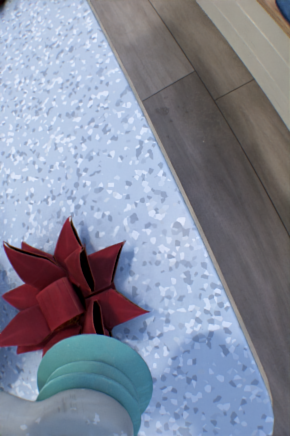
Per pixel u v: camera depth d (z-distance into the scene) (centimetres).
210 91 94.9
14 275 17.5
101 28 18.9
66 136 17.7
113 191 15.9
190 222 14.1
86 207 16.3
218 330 12.8
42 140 18.4
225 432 11.9
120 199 15.7
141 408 8.0
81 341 7.8
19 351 15.1
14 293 15.9
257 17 55.2
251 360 12.1
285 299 77.1
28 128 19.0
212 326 13.0
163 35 105.3
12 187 18.7
